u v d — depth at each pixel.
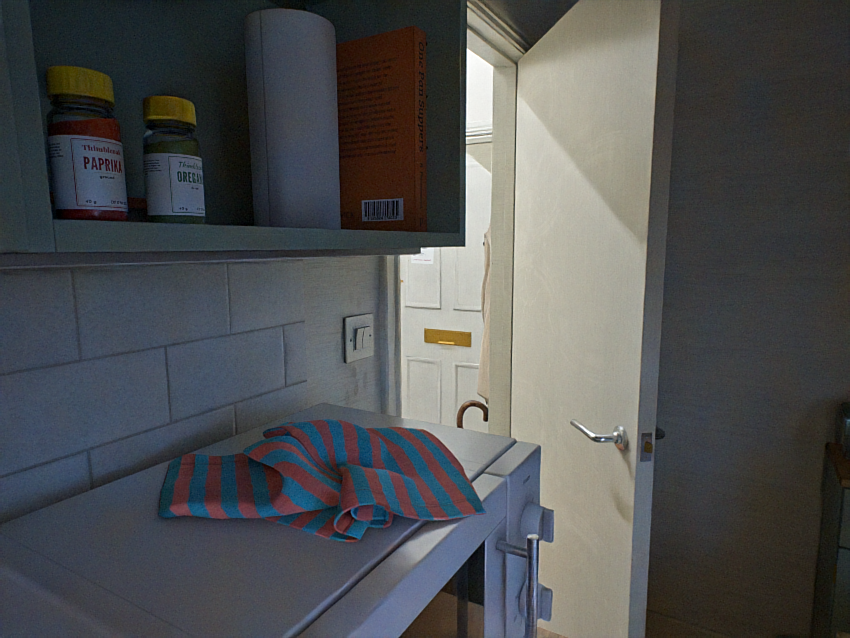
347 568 0.415
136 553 0.438
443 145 0.706
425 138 0.705
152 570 0.415
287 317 0.857
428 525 0.481
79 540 0.458
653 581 1.948
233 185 0.738
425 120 0.702
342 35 0.764
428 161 0.720
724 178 1.686
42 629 0.397
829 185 1.560
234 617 0.362
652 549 1.935
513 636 0.627
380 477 0.516
